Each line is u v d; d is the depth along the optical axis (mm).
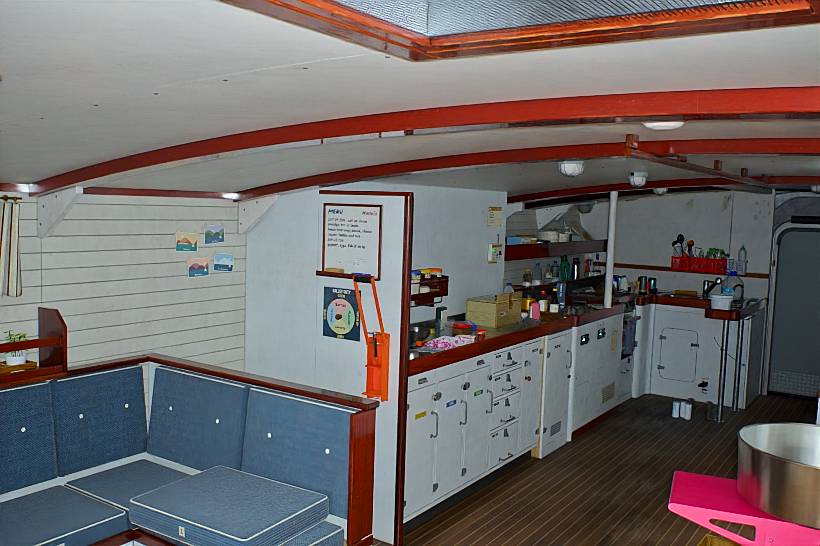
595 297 6788
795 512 2147
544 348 5267
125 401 3696
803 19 944
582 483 4873
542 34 1080
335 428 3105
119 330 3736
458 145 3091
